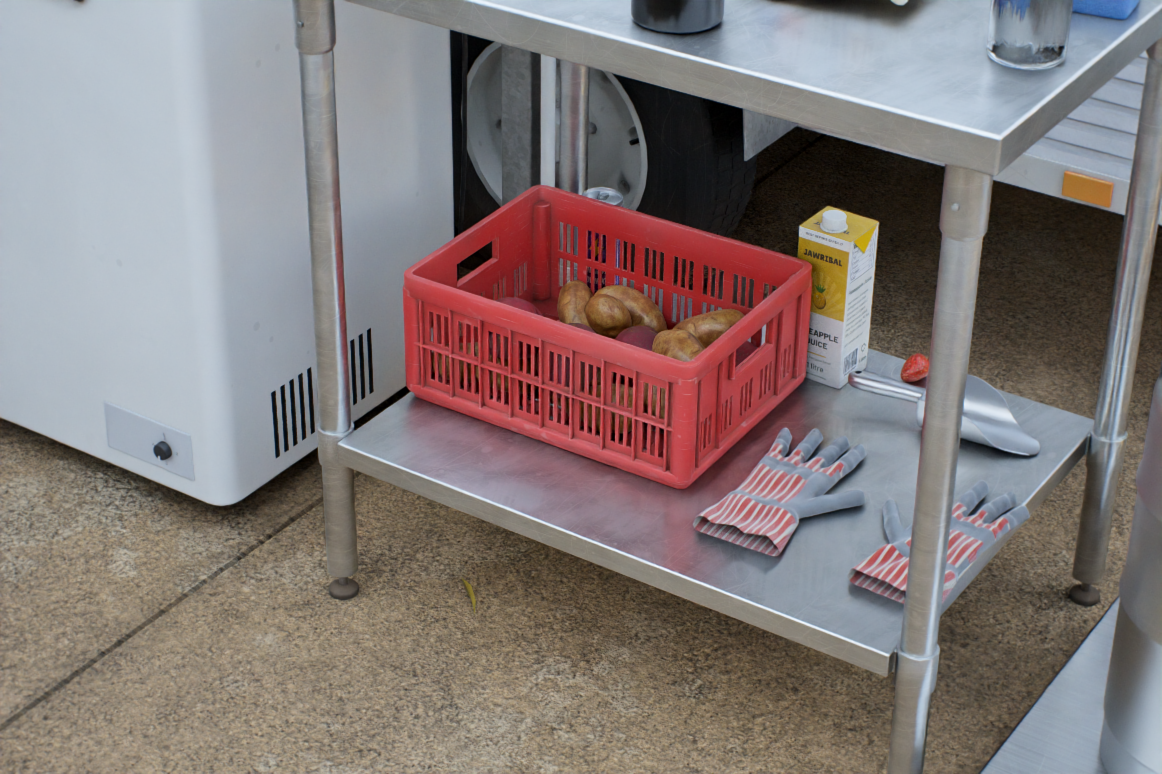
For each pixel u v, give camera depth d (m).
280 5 2.733
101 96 2.733
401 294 3.135
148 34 2.642
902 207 3.811
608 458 2.663
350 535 2.807
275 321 2.910
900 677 2.386
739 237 3.710
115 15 2.659
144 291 2.844
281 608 2.836
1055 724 2.535
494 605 2.846
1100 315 3.501
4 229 2.946
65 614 2.820
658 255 2.869
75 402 3.020
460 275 3.588
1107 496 2.775
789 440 2.712
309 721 2.649
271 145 2.797
